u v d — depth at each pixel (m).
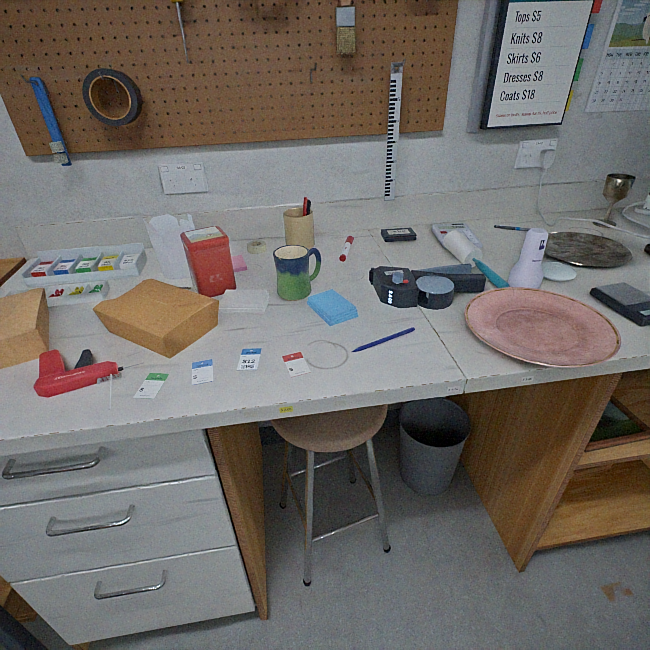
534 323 0.773
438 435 1.563
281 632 1.143
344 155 1.112
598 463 0.993
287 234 1.086
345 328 0.791
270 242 1.160
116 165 1.042
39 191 1.048
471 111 1.082
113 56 0.902
